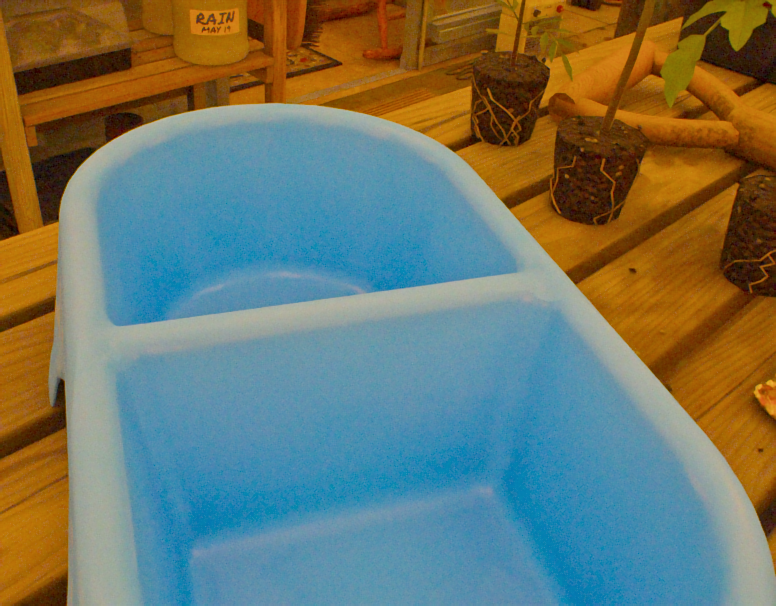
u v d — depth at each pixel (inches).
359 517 10.73
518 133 20.74
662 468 8.32
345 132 13.87
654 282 16.33
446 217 12.71
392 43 121.38
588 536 9.45
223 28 64.60
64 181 75.00
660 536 8.27
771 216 15.12
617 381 8.98
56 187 74.01
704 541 7.50
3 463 11.33
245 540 10.28
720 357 14.52
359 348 9.65
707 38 27.12
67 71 60.51
